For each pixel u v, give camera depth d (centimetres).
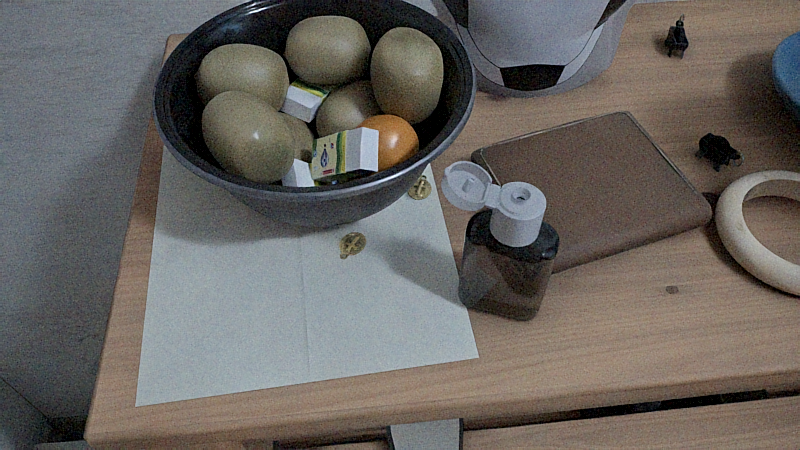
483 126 42.1
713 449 54.0
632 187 36.3
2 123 56.3
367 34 39.1
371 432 78.5
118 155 60.7
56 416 104.0
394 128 33.0
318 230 36.8
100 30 50.2
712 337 32.3
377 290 34.2
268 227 37.0
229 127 30.0
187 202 38.2
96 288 77.2
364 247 36.0
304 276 34.8
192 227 37.0
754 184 36.6
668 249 35.7
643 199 35.7
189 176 39.6
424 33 36.9
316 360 31.7
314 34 35.2
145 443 30.0
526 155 38.0
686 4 50.8
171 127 31.5
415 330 32.7
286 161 32.0
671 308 33.4
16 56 51.2
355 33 35.9
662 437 54.7
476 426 79.6
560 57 41.2
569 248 33.7
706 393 57.8
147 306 33.7
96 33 50.3
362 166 31.2
